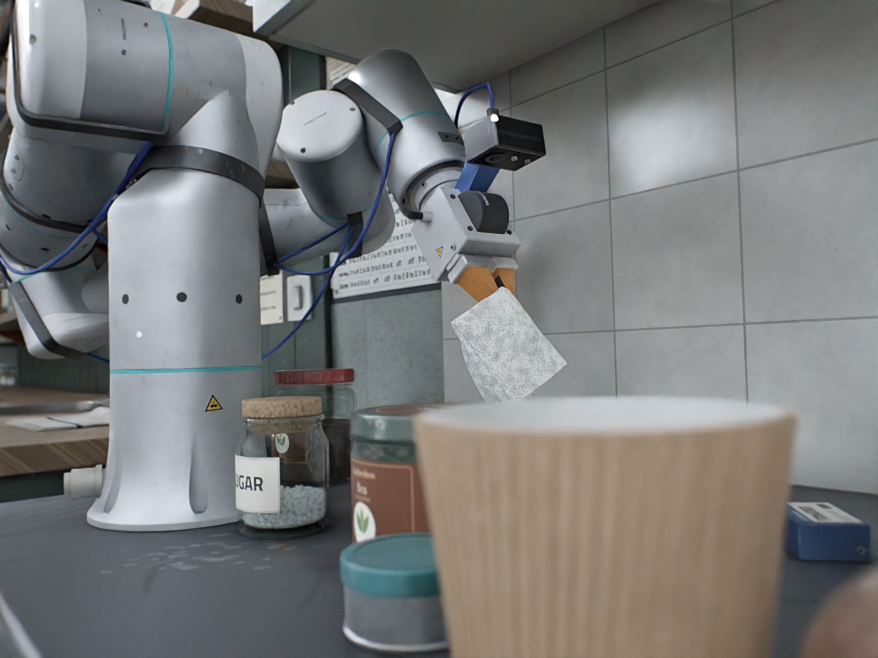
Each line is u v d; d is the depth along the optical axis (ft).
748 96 2.179
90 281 2.771
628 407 0.787
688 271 2.336
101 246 6.403
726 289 2.234
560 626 0.508
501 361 2.081
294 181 4.353
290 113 2.541
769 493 0.527
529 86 2.888
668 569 0.492
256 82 1.936
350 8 2.416
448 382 3.282
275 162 4.227
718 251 2.255
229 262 1.863
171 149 1.845
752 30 2.169
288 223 2.798
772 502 0.526
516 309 2.139
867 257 1.922
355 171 2.587
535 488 0.507
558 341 2.769
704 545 0.498
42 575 1.377
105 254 6.486
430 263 2.320
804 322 2.050
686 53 2.342
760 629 0.537
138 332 1.785
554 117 2.784
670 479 0.487
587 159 2.659
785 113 2.092
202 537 1.642
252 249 1.952
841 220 1.973
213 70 1.857
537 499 0.507
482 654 0.558
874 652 0.354
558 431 0.496
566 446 0.490
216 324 1.828
